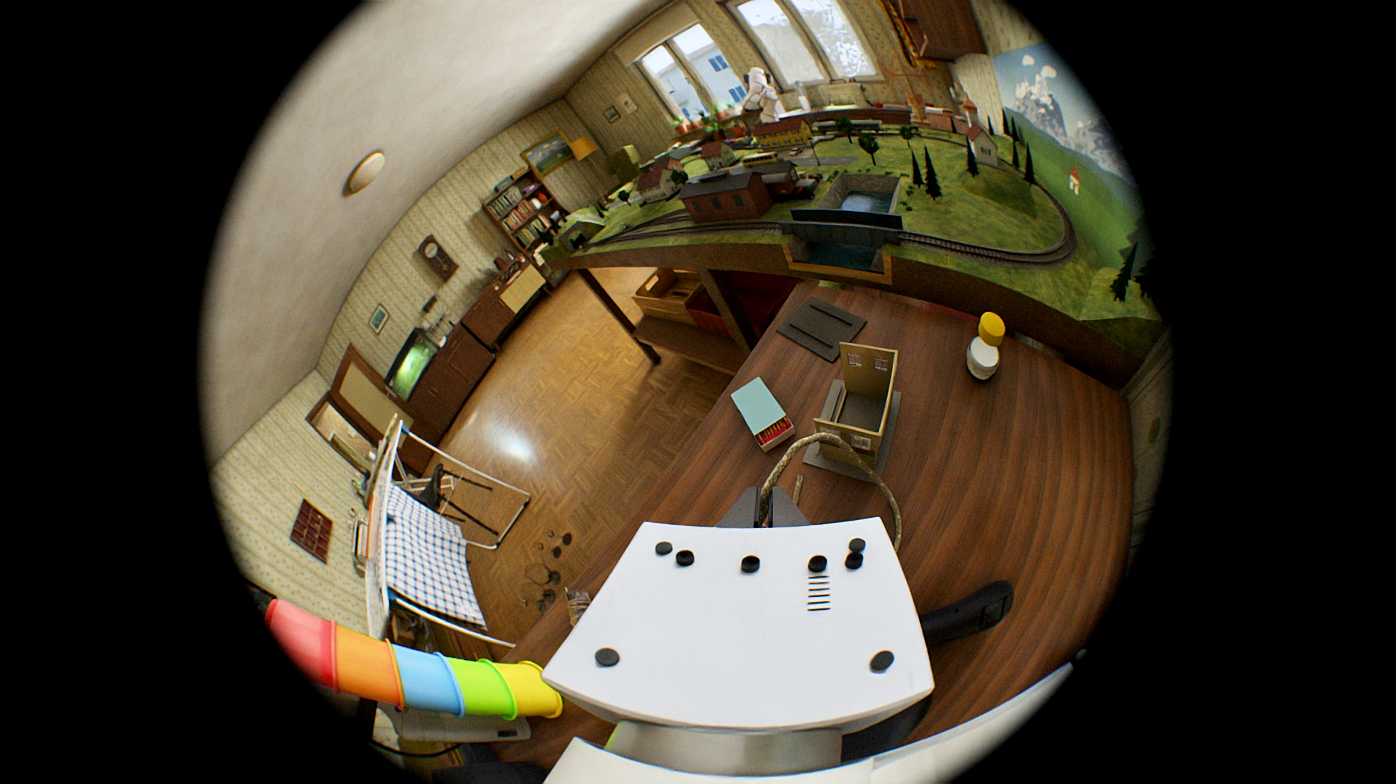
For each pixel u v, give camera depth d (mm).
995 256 180
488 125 1990
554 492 1441
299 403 815
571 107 2971
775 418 276
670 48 1672
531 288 3347
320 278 807
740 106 2105
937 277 241
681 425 1331
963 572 103
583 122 3217
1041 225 125
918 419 211
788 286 993
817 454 245
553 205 3440
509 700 99
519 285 3227
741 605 62
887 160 425
